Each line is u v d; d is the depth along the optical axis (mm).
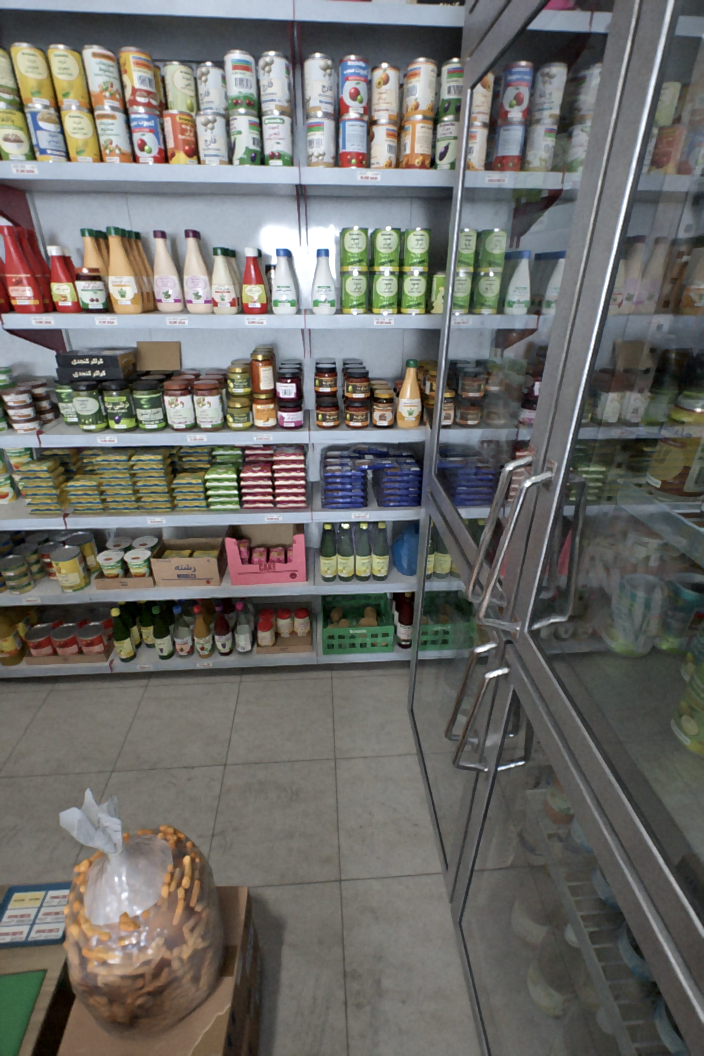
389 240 1316
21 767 1724
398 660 2215
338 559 1830
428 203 1544
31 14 1093
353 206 1534
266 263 1593
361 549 1802
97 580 1782
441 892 1384
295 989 1195
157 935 750
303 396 1783
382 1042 1113
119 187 1371
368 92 1289
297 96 1377
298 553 1796
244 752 1784
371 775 1706
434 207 1550
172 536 2054
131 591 1797
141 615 1978
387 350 1751
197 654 2015
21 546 1852
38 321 1342
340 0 1090
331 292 1377
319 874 1424
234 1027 893
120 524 1652
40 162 1178
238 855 1468
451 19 1106
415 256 1346
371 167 1292
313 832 1530
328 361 1664
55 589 1810
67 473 1732
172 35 1185
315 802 1617
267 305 1393
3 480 1692
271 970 1227
